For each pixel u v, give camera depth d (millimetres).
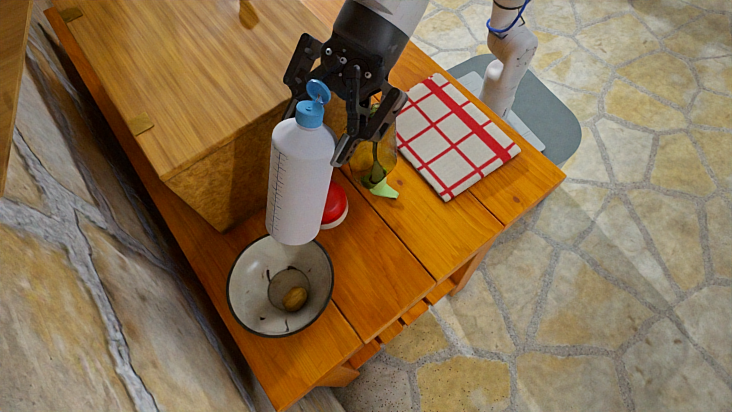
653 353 1194
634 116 1562
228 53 506
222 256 581
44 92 578
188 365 414
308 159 403
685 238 1342
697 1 1816
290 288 553
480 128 643
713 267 1297
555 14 1819
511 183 613
